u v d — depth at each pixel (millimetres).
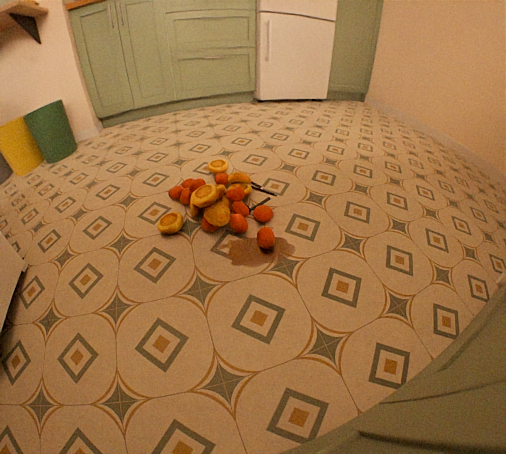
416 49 1084
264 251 523
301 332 381
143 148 974
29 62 704
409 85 1289
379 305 410
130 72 1082
